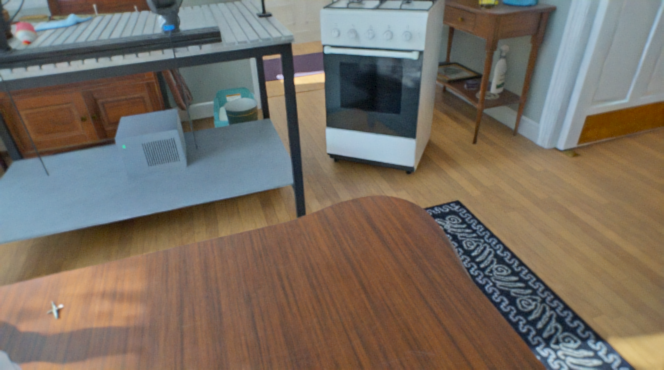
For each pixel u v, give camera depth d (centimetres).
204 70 291.6
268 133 226.5
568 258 167.2
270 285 59.9
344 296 57.5
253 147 213.5
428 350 49.8
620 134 245.2
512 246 174.8
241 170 194.5
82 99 238.9
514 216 191.4
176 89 240.1
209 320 55.2
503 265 165.2
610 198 199.0
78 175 198.6
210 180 188.4
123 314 56.8
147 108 252.9
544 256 168.9
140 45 134.8
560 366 128.1
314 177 229.2
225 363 49.7
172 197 178.3
